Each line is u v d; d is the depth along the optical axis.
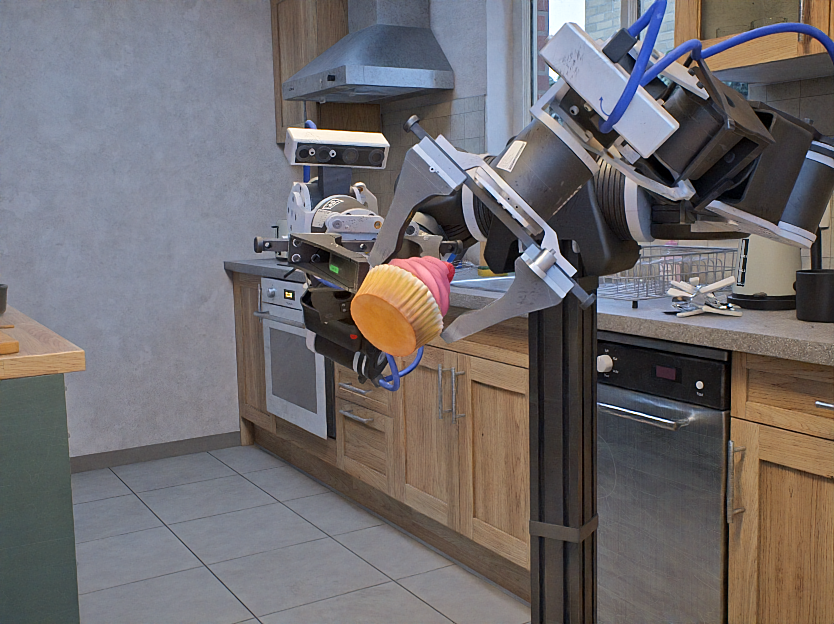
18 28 3.806
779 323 1.894
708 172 0.684
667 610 2.071
